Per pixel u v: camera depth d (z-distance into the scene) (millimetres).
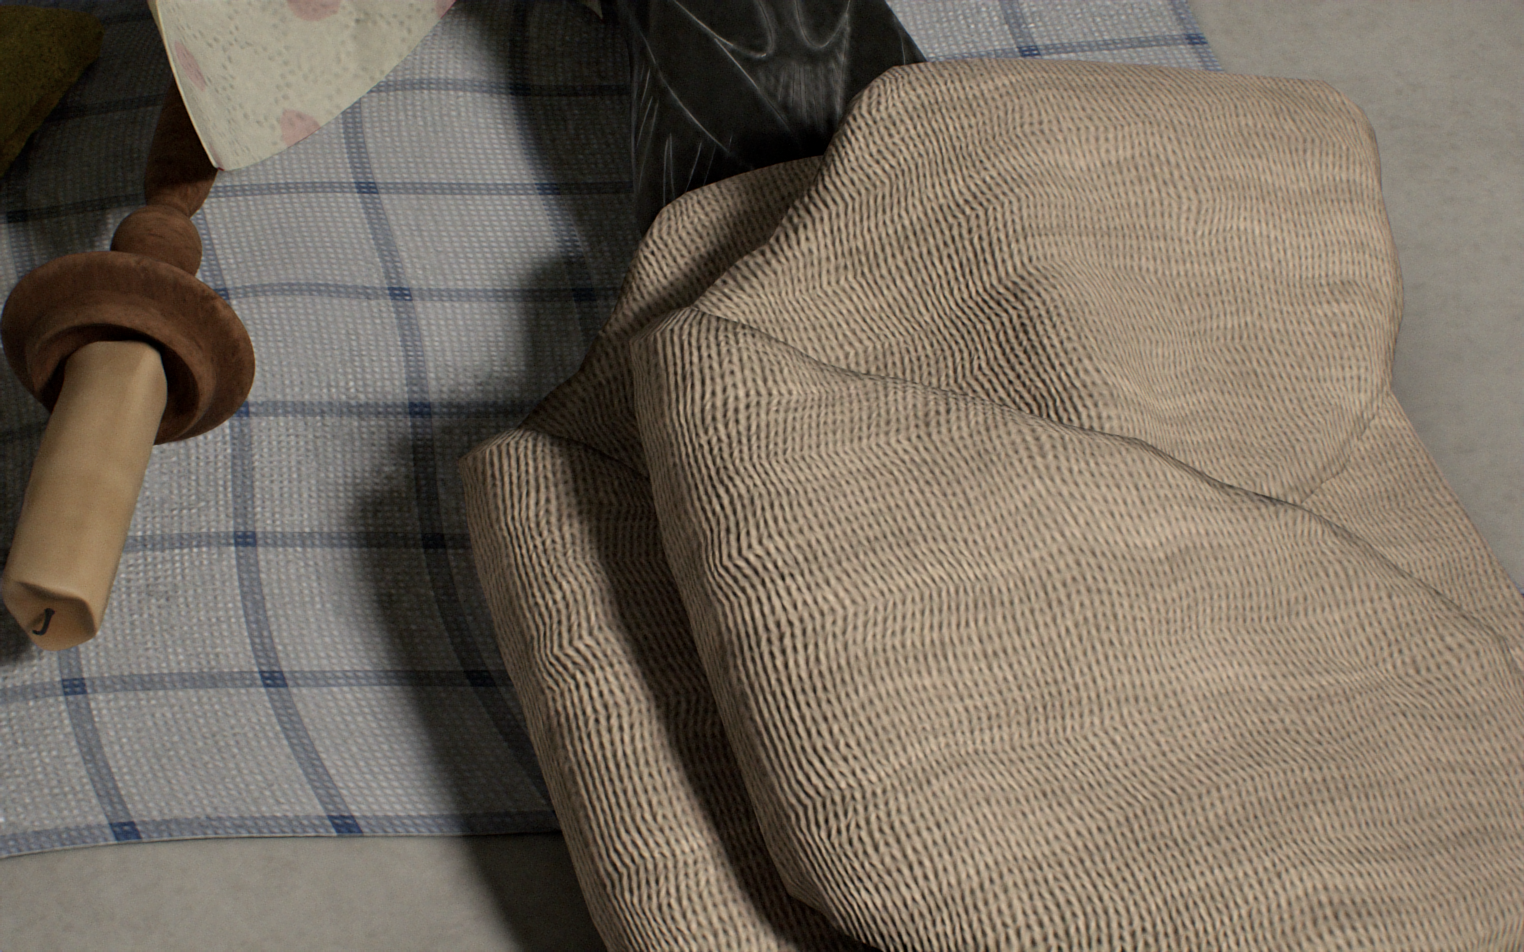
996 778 396
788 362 433
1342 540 430
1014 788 396
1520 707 419
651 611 433
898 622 406
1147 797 398
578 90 575
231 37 533
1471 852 398
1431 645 423
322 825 443
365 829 442
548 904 433
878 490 418
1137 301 466
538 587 438
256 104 529
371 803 446
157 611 477
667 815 411
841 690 400
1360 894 389
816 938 405
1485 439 499
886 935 392
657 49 532
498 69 579
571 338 522
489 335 523
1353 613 424
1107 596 413
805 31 532
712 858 408
